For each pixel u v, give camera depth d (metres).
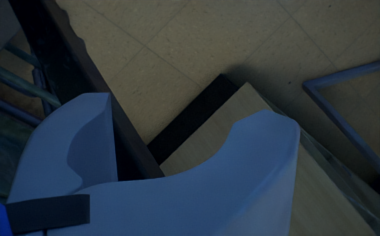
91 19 1.399
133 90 1.610
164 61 1.595
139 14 1.456
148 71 1.591
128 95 1.613
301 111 2.033
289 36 1.761
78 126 0.238
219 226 0.188
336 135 2.243
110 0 1.390
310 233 1.406
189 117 1.728
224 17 1.593
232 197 0.199
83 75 0.375
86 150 0.245
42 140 0.228
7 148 0.933
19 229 0.184
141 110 1.673
